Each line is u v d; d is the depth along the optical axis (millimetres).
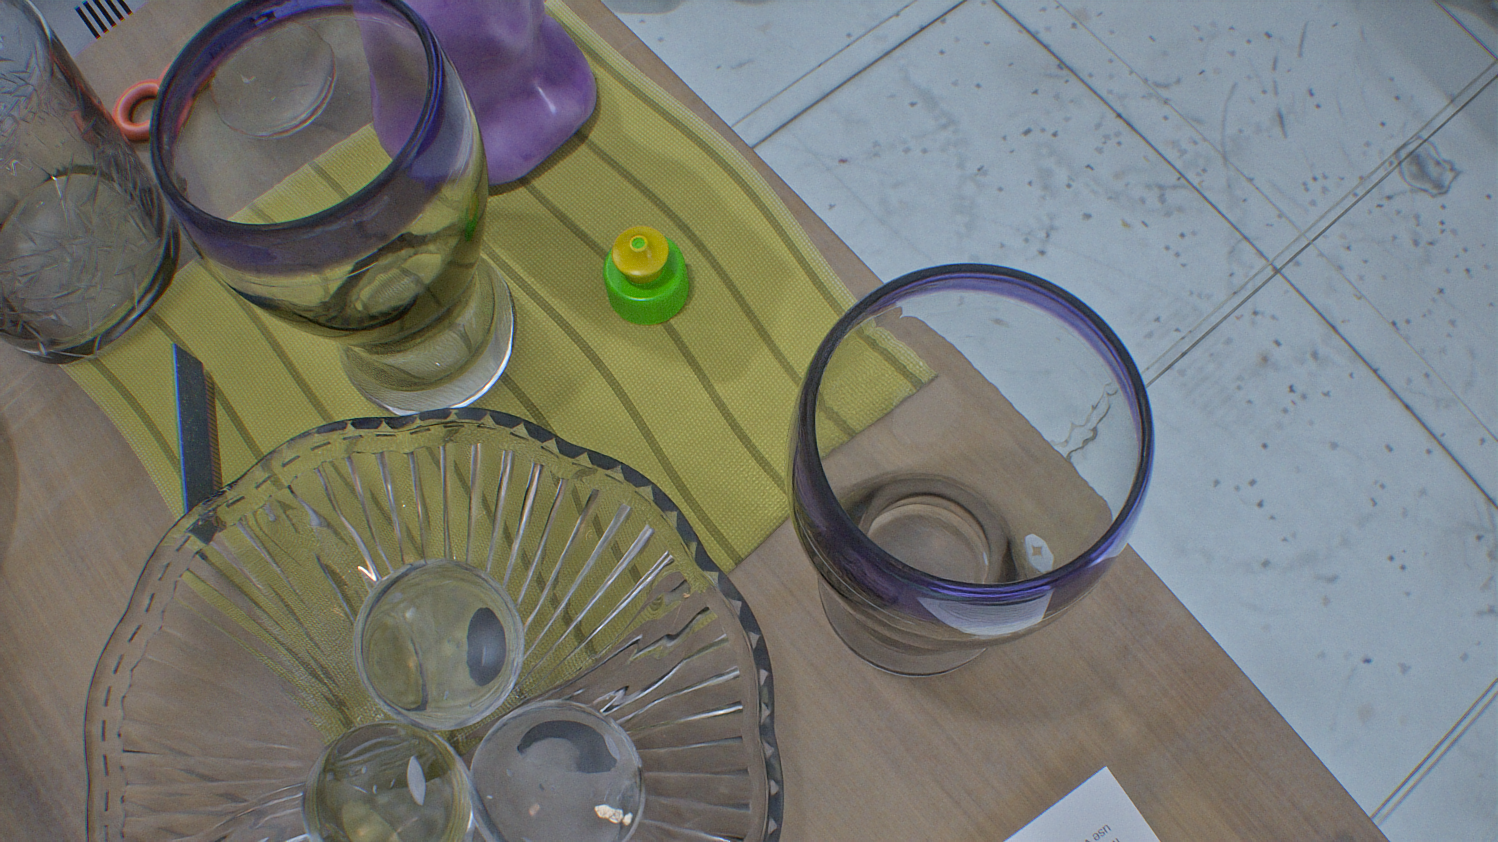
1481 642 1343
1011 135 1496
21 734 489
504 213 542
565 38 537
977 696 492
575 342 527
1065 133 1497
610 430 518
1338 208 1474
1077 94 1511
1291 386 1417
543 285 534
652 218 540
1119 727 488
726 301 531
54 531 510
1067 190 1477
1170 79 1517
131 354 528
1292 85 1517
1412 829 1295
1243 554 1370
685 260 535
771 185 545
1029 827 476
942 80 1515
